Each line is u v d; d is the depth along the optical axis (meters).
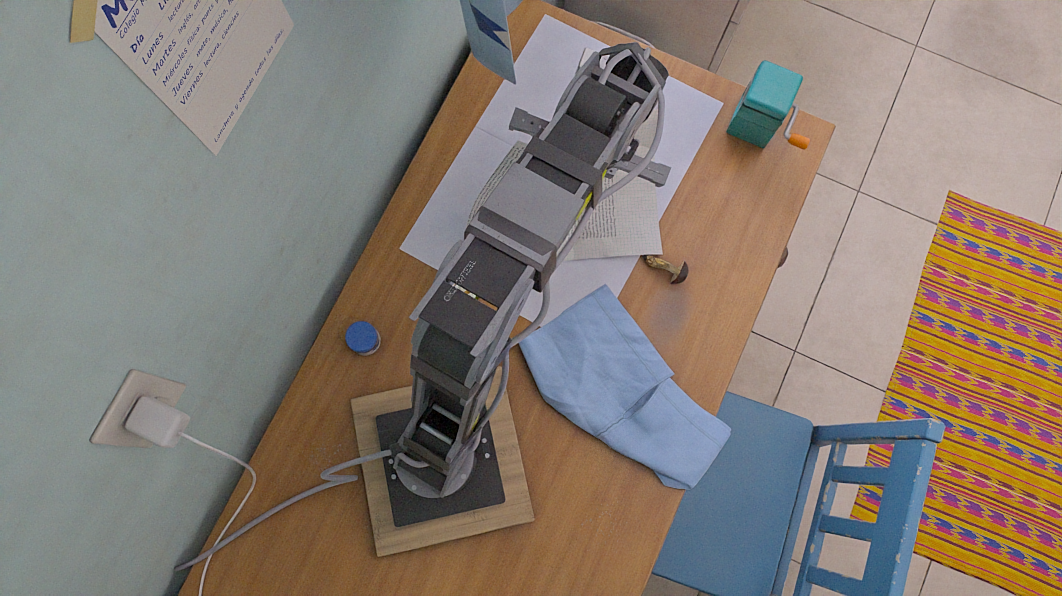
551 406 1.069
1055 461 1.661
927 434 1.023
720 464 1.306
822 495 1.231
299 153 0.856
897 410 1.684
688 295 1.104
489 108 1.167
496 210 0.658
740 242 1.122
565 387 1.054
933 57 1.877
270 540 1.027
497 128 1.160
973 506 1.640
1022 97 1.854
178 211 0.683
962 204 1.791
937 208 1.790
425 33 1.055
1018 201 1.795
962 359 1.710
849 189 1.800
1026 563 1.615
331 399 1.069
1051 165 1.815
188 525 1.020
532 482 1.046
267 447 1.054
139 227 0.640
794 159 1.152
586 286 1.106
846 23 1.896
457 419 0.877
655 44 1.682
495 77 1.179
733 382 1.698
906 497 1.018
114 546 0.846
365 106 0.971
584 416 1.049
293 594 1.012
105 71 0.528
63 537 0.739
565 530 1.032
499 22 0.699
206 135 0.670
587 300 1.099
